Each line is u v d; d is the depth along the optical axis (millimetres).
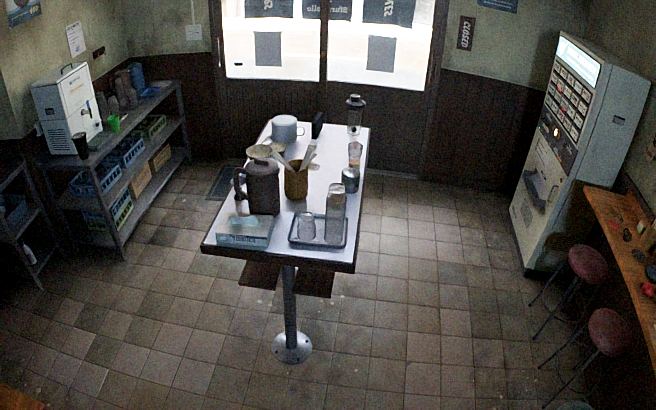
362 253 2682
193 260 2626
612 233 1484
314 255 1380
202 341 2179
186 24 2652
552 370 1983
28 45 1748
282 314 2327
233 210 1551
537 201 2211
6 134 1926
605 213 1591
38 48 1846
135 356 2083
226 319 2292
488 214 3002
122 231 2624
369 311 2341
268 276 1710
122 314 2290
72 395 1861
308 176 1715
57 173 2353
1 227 2078
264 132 2002
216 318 2296
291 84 2934
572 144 1841
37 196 2230
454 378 2002
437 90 2723
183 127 3244
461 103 2748
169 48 2813
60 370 1966
